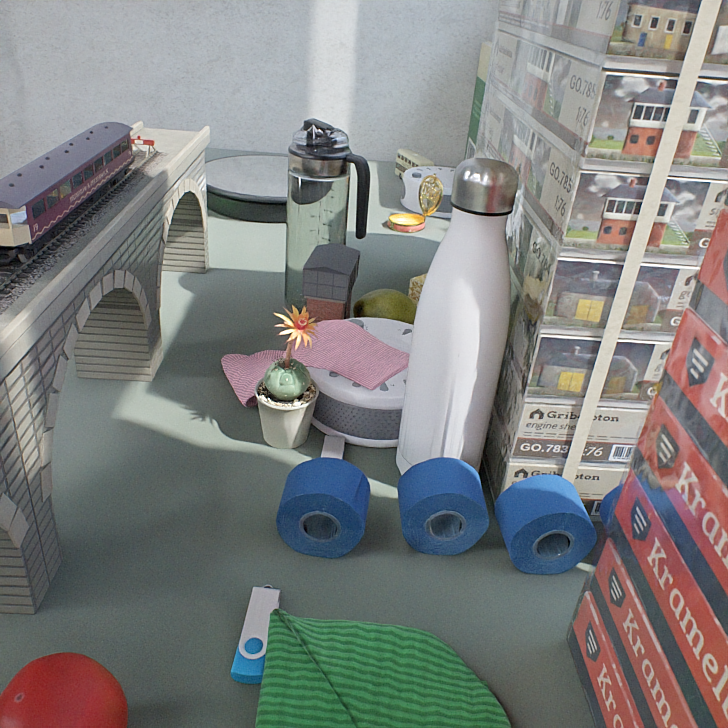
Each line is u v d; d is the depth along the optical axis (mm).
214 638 395
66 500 485
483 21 1337
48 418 398
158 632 396
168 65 1371
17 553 373
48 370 396
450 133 1444
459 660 377
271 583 434
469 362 453
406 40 1352
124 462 526
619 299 412
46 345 391
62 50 1355
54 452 530
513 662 397
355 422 555
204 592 423
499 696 377
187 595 420
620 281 406
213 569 440
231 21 1332
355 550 464
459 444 489
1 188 397
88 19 1328
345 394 546
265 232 1010
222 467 530
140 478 512
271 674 351
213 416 589
